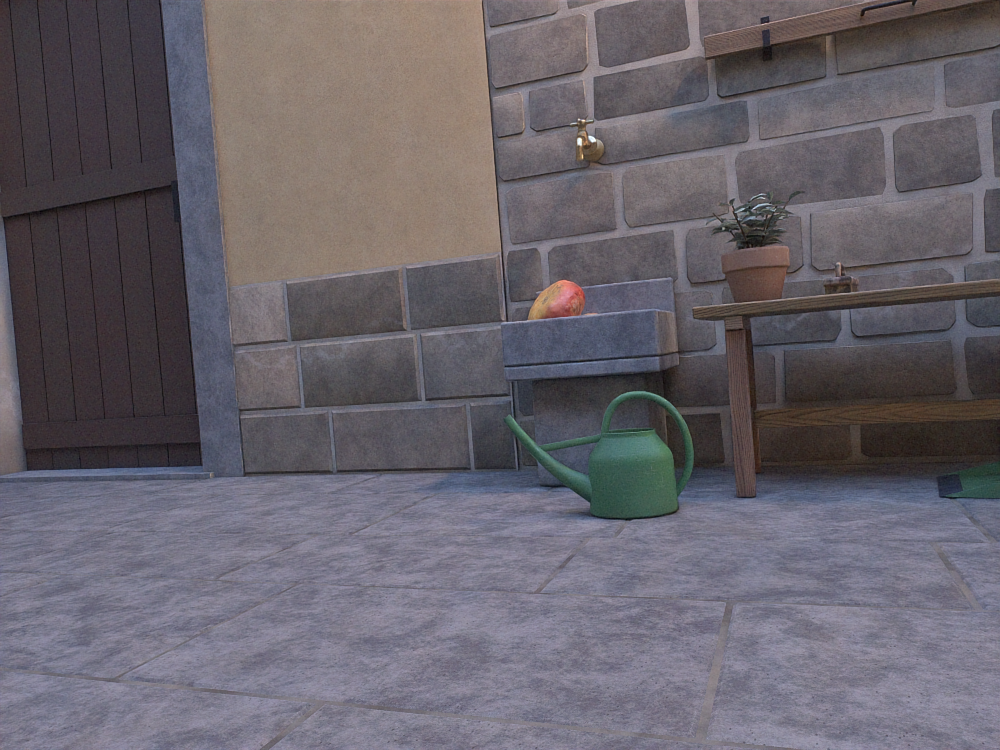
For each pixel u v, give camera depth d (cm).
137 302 315.9
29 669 104.7
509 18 238.5
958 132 197.8
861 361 208.4
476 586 125.7
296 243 269.6
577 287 207.9
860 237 206.8
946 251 200.0
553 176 236.7
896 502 161.5
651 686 84.3
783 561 125.9
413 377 255.1
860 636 93.3
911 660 85.6
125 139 313.6
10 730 85.7
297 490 239.6
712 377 222.7
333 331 265.1
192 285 284.4
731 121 217.2
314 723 81.6
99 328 323.9
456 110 245.8
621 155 228.5
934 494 166.1
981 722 71.4
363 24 255.8
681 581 119.6
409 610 116.1
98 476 302.9
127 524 204.9
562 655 94.7
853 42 204.9
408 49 250.5
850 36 205.1
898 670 83.4
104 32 314.5
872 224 205.5
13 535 202.0
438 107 247.9
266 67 270.2
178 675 97.7
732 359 176.5
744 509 166.0
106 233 319.8
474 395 247.8
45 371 336.3
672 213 224.3
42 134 329.6
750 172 216.2
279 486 250.9
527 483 219.8
